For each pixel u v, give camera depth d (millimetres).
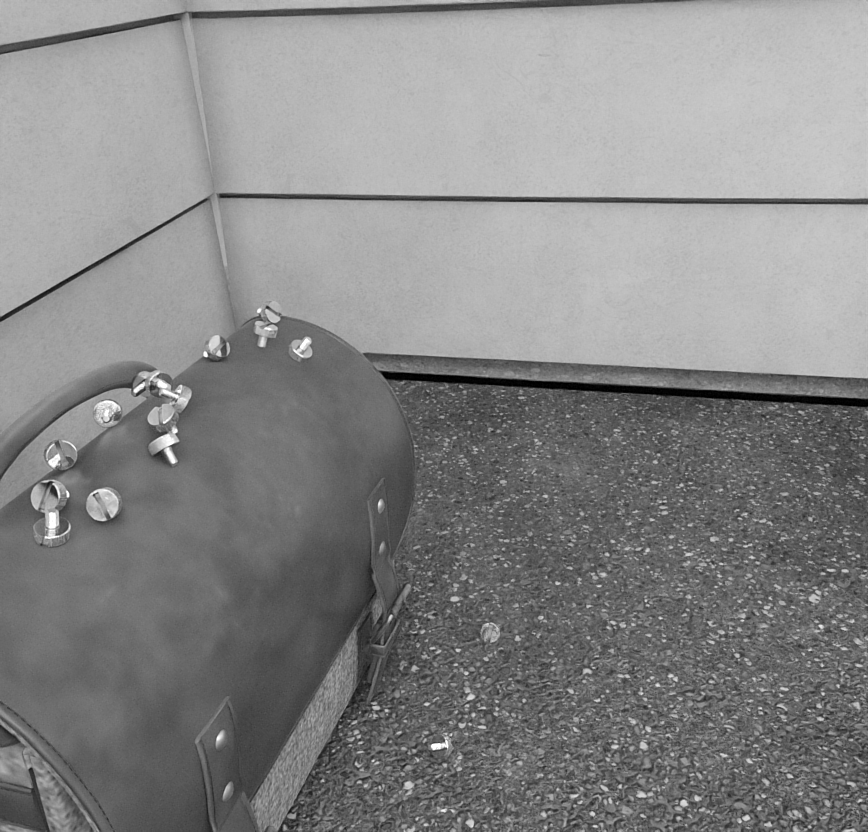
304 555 547
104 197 949
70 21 879
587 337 1143
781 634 769
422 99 1067
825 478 975
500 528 920
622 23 989
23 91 832
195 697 447
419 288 1168
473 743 680
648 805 628
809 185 1009
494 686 730
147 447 522
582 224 1089
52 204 871
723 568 848
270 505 536
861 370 1082
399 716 707
